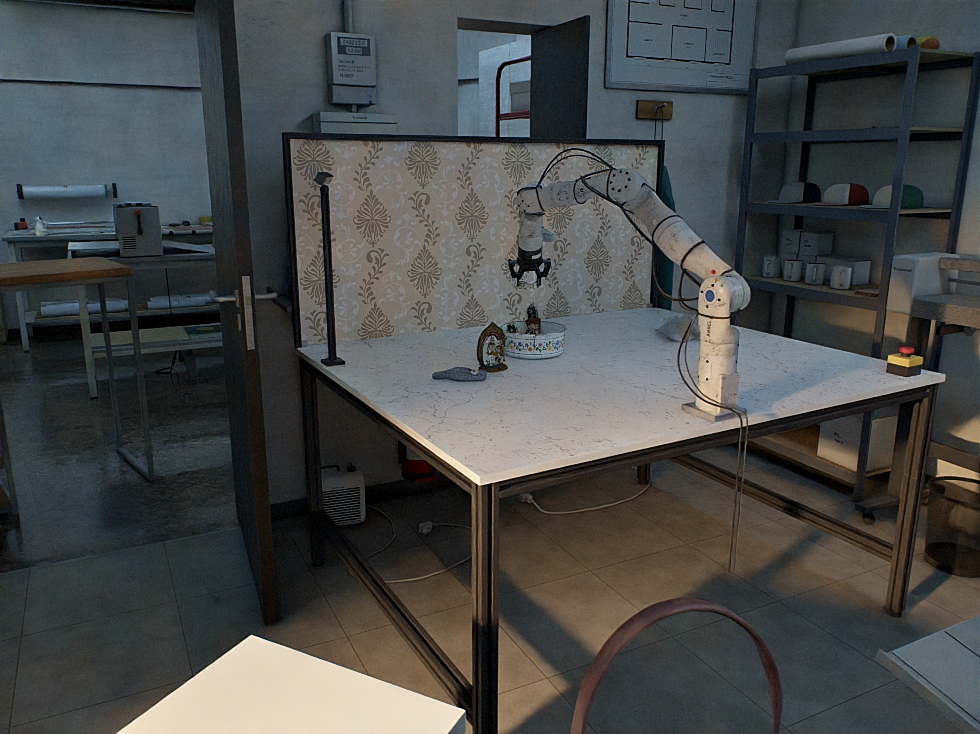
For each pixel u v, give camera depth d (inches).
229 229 90.80
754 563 112.60
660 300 145.51
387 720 45.99
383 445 132.00
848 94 143.73
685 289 154.22
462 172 111.57
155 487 138.57
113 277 130.46
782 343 107.53
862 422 130.16
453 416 76.31
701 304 74.68
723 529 123.04
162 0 108.22
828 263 145.27
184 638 94.62
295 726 45.48
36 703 83.21
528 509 130.03
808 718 81.16
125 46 251.37
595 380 89.05
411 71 120.10
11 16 236.31
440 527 123.55
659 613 35.89
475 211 113.94
